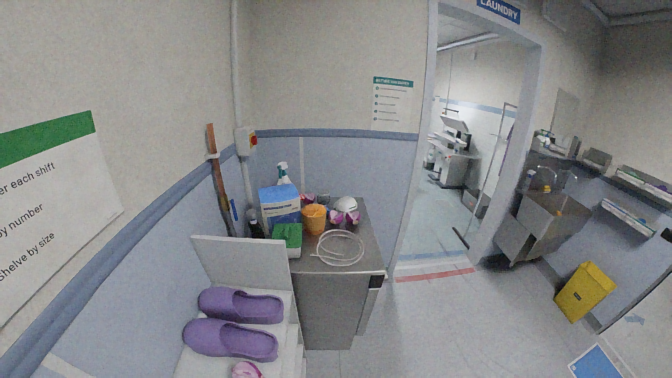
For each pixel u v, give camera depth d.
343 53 0.923
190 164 0.544
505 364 0.834
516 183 1.293
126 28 0.213
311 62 0.947
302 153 1.198
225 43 0.639
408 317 1.344
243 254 0.558
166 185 0.437
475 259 1.721
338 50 0.915
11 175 0.079
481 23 0.819
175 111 0.443
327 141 1.166
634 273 0.503
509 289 1.403
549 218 0.952
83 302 0.169
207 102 0.602
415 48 0.891
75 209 0.181
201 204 0.614
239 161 0.938
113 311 0.230
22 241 0.091
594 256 0.899
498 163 2.400
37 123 0.106
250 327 0.508
